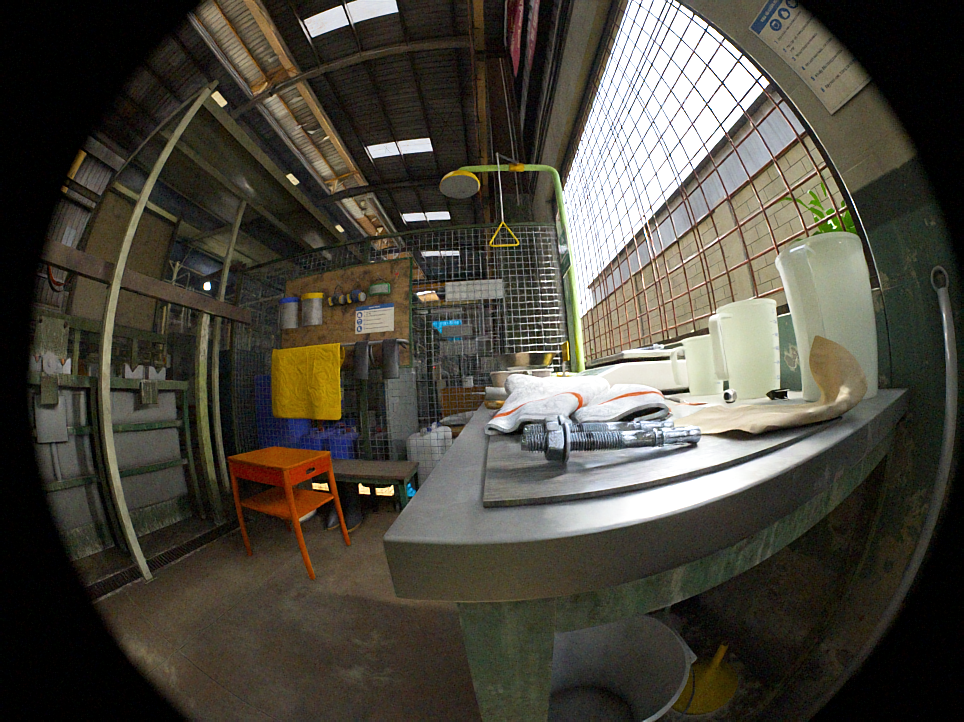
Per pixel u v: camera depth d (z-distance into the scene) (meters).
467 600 0.084
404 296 1.932
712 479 0.106
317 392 1.748
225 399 2.672
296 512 0.997
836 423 0.117
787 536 0.105
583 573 0.085
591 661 0.370
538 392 0.400
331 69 3.693
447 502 0.120
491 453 0.202
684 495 0.098
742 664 0.240
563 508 0.107
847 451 0.089
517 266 3.306
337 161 8.836
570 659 0.377
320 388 1.751
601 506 0.104
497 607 0.103
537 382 0.417
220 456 1.697
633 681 0.295
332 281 1.934
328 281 1.934
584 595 0.104
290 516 1.000
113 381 0.571
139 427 0.779
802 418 0.128
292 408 1.755
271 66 3.261
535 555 0.086
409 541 0.086
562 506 0.109
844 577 0.125
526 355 1.344
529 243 3.327
